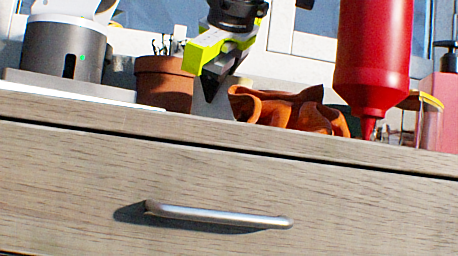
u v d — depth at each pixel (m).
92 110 0.431
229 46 0.620
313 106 0.576
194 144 0.474
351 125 0.861
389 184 0.472
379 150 0.473
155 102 0.794
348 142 0.468
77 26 0.558
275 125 0.568
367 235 0.466
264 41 1.050
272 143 0.456
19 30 0.967
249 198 0.449
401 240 0.472
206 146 0.483
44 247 0.418
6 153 0.416
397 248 0.471
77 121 0.428
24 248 0.415
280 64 1.053
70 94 0.508
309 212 0.458
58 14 0.552
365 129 0.545
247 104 0.578
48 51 0.550
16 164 0.417
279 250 0.452
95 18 0.630
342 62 0.537
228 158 0.447
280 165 0.455
